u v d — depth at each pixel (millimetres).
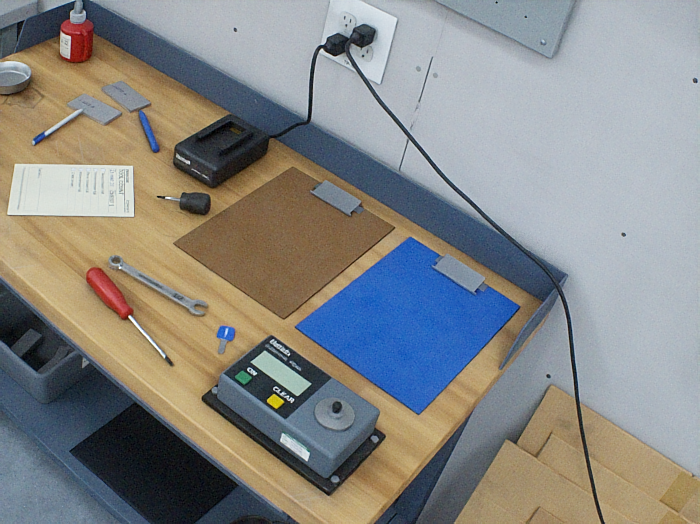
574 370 1380
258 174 1547
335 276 1378
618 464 1491
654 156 1218
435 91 1406
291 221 1459
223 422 1121
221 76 1652
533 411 1588
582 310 1421
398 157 1515
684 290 1282
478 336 1336
